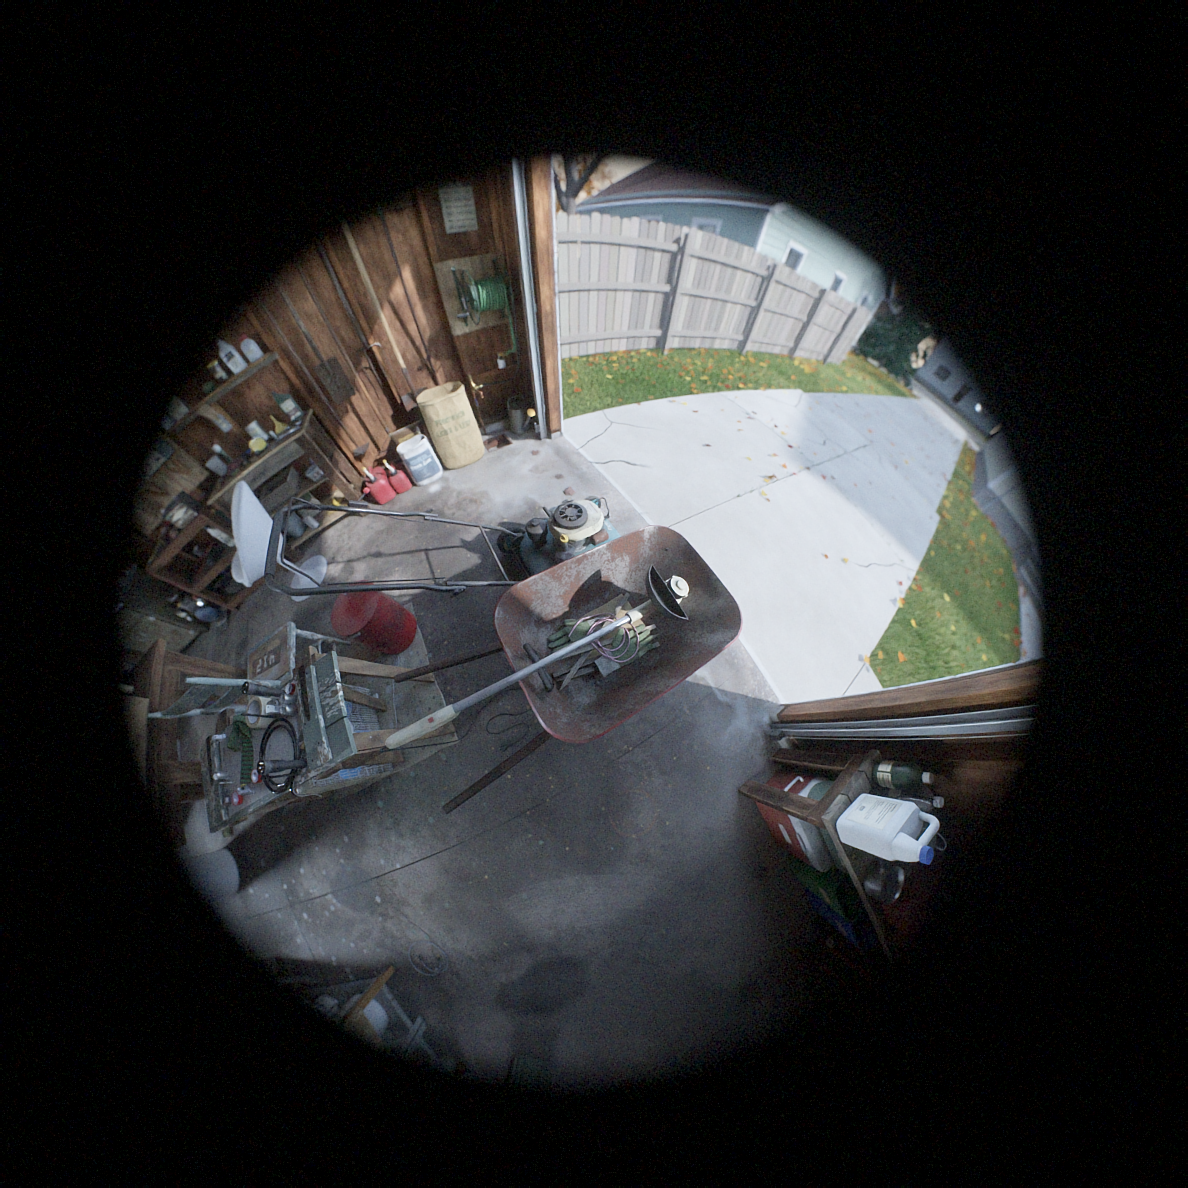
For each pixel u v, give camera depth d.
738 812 1.068
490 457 1.953
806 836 0.747
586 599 1.052
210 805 0.417
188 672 0.583
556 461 1.919
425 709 1.244
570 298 2.109
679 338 3.090
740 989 0.685
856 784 0.588
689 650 0.915
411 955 0.755
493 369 1.699
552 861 1.000
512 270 1.031
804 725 0.972
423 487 1.838
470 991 0.704
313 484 1.294
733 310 2.789
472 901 0.906
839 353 4.314
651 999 0.703
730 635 0.825
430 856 0.981
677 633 0.987
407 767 1.132
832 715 0.835
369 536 1.666
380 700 1.211
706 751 1.186
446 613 1.440
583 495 1.774
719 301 2.599
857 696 0.771
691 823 1.060
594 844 1.033
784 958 0.729
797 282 2.364
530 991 0.725
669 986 0.730
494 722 1.234
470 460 1.884
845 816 0.535
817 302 2.742
